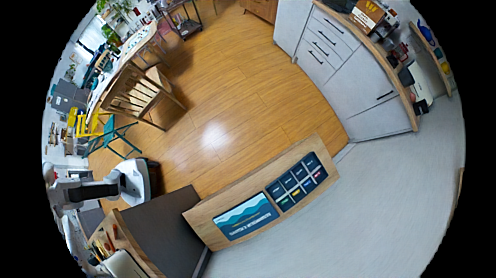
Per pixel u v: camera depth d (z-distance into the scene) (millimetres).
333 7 356
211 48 1325
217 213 681
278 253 462
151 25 584
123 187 863
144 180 851
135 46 543
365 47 411
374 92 572
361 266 143
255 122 1210
